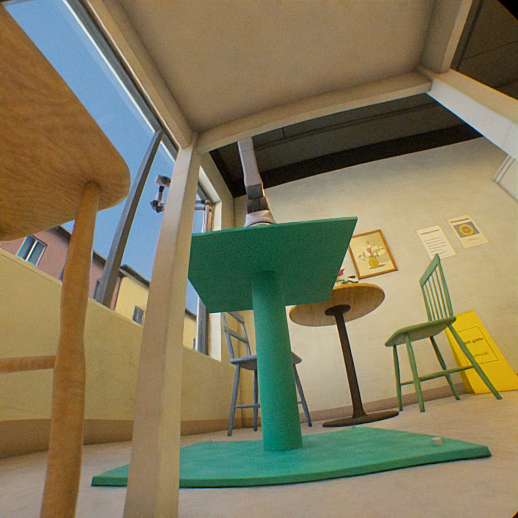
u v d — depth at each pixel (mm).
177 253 370
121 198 385
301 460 407
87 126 276
